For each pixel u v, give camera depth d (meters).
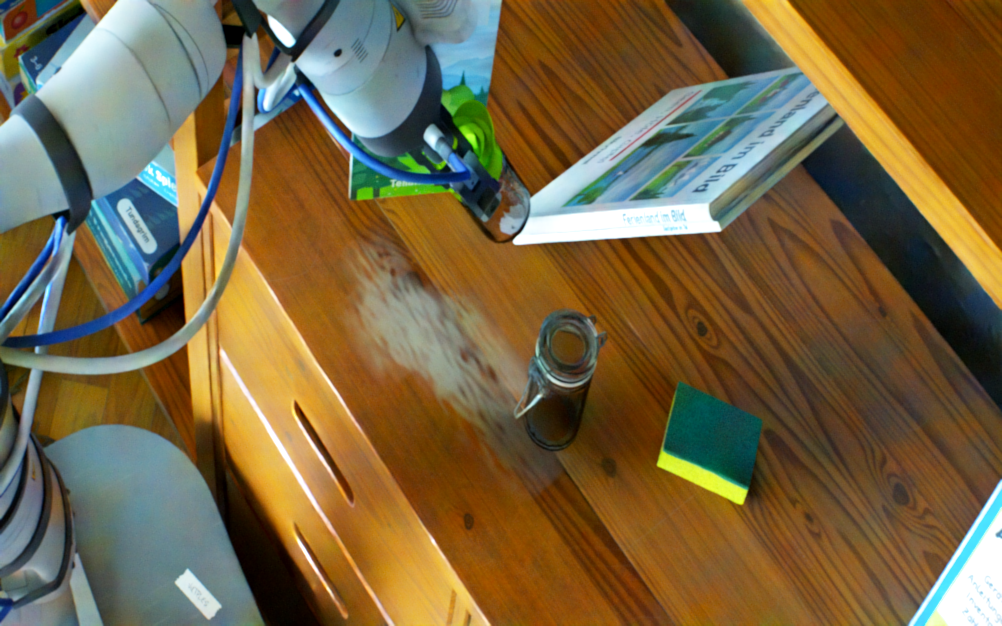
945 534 1.214
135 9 0.801
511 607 1.127
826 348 1.289
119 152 0.789
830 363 1.282
